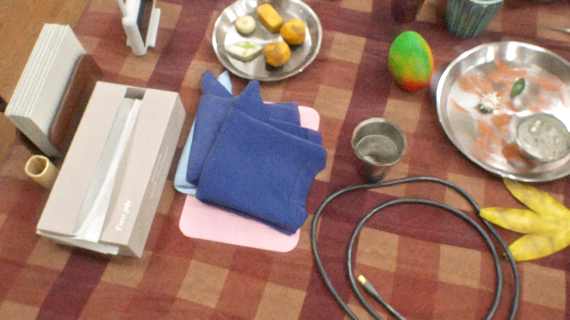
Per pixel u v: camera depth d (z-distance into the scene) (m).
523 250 0.687
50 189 0.764
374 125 0.708
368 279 0.690
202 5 0.918
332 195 0.739
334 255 0.707
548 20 0.859
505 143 0.768
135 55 0.874
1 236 0.729
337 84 0.831
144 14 0.840
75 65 0.764
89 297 0.688
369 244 0.712
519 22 0.864
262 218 0.717
